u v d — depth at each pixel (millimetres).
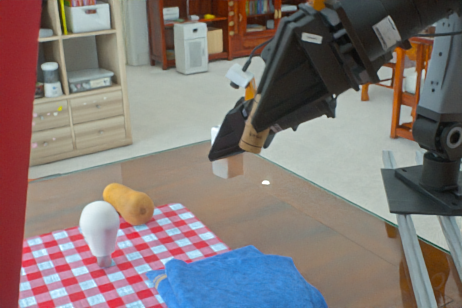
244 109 881
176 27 5562
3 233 429
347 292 841
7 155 406
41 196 1171
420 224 2745
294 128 902
